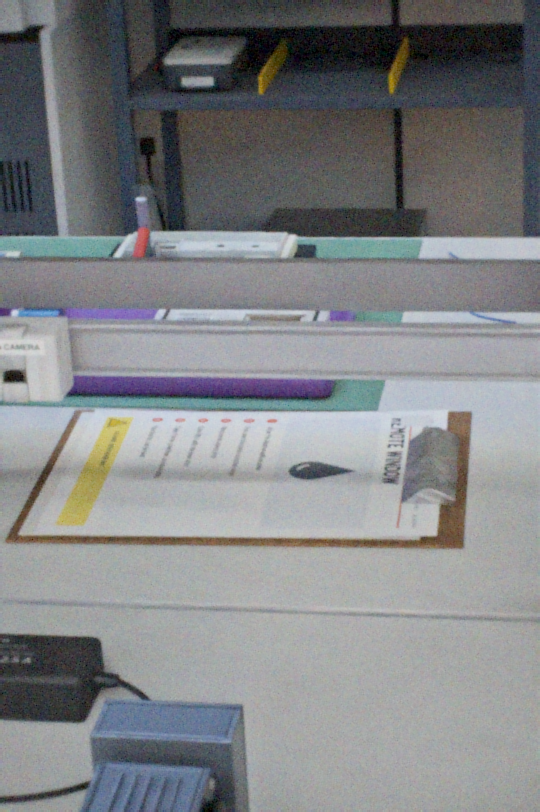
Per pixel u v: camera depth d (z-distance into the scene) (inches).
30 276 48.36
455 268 46.54
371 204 165.18
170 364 44.18
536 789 40.98
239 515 53.40
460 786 41.21
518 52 152.74
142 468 56.58
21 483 56.40
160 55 157.91
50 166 141.94
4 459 58.03
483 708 44.00
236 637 47.51
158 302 48.09
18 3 137.33
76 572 51.09
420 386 61.73
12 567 51.53
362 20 159.12
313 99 142.22
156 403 61.27
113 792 30.26
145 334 43.98
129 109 144.64
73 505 54.48
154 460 57.06
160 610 48.96
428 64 150.46
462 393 61.04
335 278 47.12
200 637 47.60
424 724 43.50
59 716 44.08
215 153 165.56
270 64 147.55
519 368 42.89
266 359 43.76
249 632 47.71
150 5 161.39
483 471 55.64
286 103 142.65
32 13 139.65
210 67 144.71
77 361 44.52
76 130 145.61
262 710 44.37
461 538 51.57
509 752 42.31
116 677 44.56
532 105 139.79
